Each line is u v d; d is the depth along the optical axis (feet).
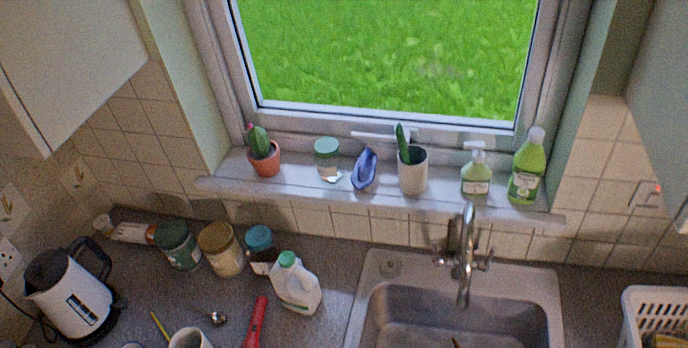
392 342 3.828
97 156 3.634
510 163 3.540
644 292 2.755
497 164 3.567
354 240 3.886
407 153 3.120
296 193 3.421
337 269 3.657
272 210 3.766
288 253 3.047
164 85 2.947
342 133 3.640
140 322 3.219
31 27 1.831
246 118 3.673
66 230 3.523
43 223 3.260
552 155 3.364
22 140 1.930
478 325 3.801
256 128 3.296
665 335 2.931
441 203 3.353
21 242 3.022
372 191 3.443
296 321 3.297
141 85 2.975
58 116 2.070
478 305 3.595
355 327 3.263
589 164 2.910
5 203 2.857
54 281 2.679
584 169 2.947
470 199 2.798
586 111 2.624
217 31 3.114
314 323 3.288
